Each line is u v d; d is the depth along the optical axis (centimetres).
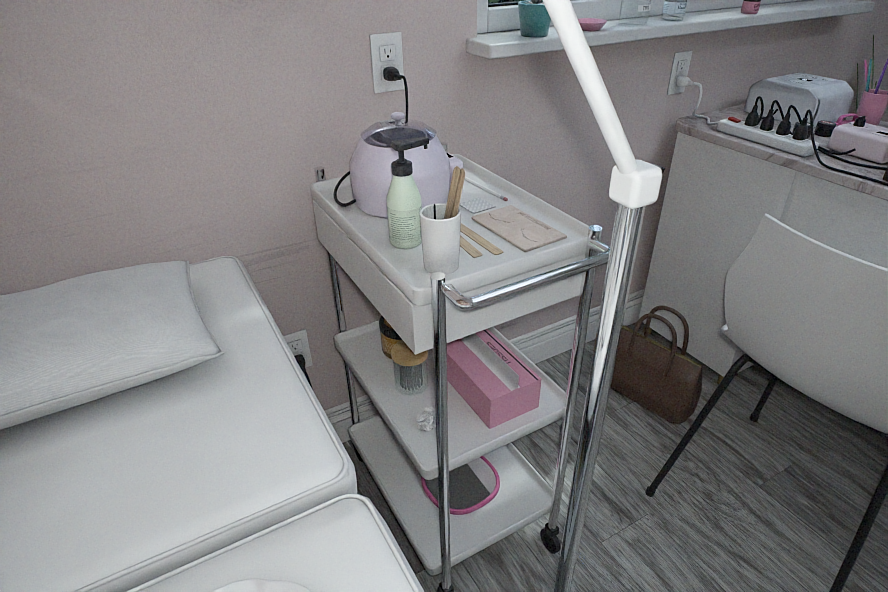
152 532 60.5
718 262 165.9
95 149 98.4
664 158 175.6
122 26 92.1
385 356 127.0
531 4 119.3
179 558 59.8
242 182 114.0
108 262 108.3
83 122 95.6
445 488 99.2
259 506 64.0
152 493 64.5
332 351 146.0
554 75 139.9
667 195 175.3
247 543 60.2
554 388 116.3
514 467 138.0
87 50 91.3
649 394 168.1
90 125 96.4
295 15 104.3
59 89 91.8
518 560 131.5
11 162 93.2
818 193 137.8
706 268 170.3
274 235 122.9
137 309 79.6
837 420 167.0
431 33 119.0
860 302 89.3
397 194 86.5
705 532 136.8
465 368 111.7
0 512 62.1
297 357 139.1
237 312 95.1
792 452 157.1
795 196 143.0
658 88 160.0
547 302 94.2
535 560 131.4
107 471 66.8
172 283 88.7
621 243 45.6
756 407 163.6
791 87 156.3
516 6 129.9
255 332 90.6
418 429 108.4
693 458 155.9
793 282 98.1
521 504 129.1
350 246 97.6
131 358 74.3
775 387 179.3
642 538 135.7
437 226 79.5
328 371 148.5
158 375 76.9
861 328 91.2
